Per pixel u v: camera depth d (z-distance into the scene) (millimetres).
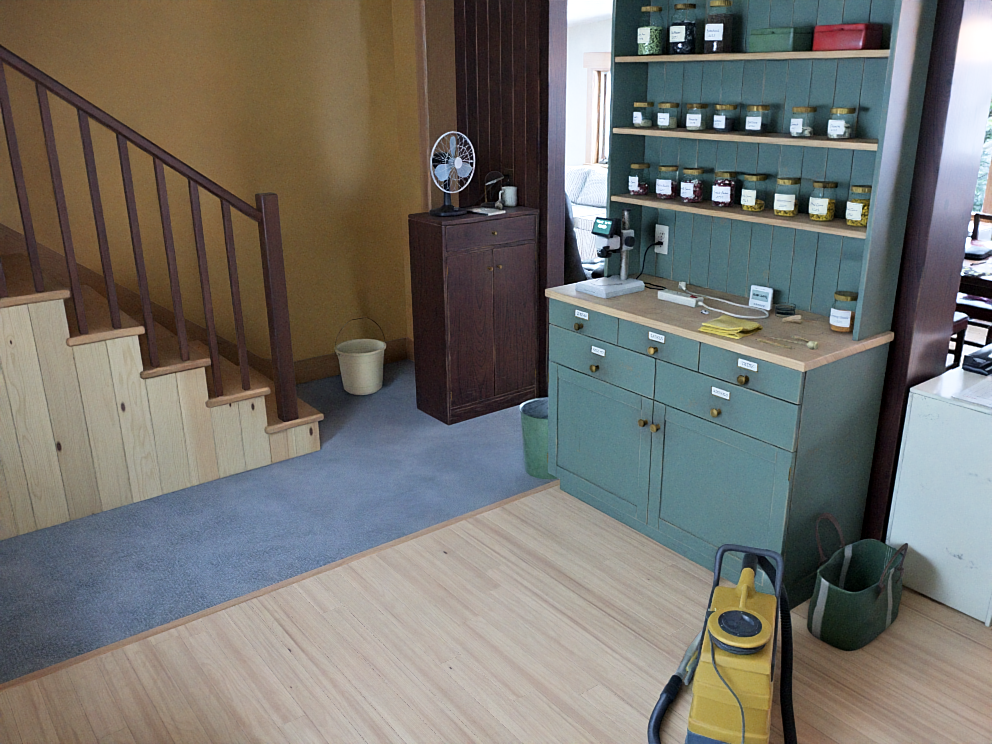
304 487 3753
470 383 4406
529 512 3519
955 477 2740
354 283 5079
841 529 2824
